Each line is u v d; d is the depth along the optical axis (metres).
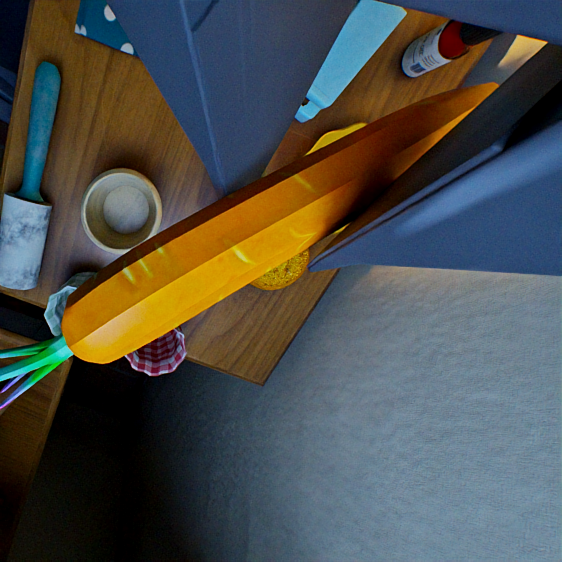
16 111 0.297
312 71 0.069
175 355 0.296
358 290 0.309
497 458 0.170
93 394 1.320
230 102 0.056
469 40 0.201
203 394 0.597
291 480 0.308
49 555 0.733
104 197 0.307
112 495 0.930
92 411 1.237
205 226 0.079
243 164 0.079
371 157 0.069
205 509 0.445
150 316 0.082
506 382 0.178
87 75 0.279
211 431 0.511
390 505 0.214
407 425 0.221
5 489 0.520
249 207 0.076
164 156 0.297
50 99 0.262
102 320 0.083
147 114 0.285
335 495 0.256
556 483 0.148
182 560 0.457
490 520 0.165
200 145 0.069
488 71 0.256
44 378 0.424
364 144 0.071
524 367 0.173
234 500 0.386
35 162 0.281
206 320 0.354
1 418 0.461
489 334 0.193
